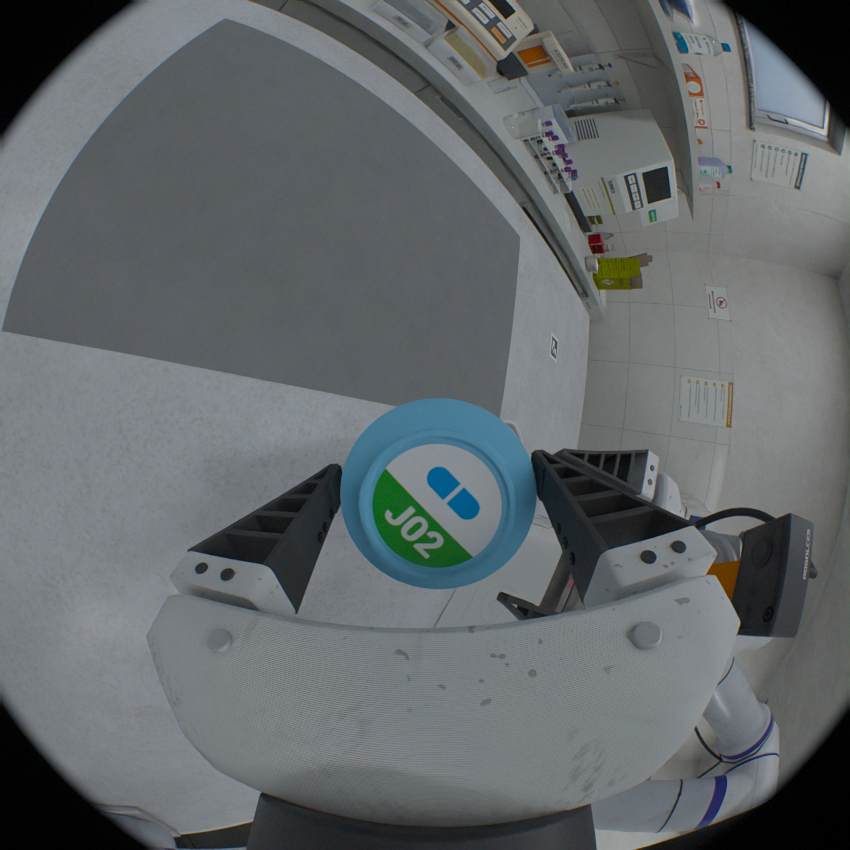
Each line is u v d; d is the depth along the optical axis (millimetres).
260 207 183
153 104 68
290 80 147
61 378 93
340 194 234
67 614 75
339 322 264
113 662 96
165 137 96
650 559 54
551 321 666
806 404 742
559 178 658
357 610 319
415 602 403
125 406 136
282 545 75
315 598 273
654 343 1463
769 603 60
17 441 62
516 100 508
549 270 641
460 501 104
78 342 100
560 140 641
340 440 282
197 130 114
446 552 104
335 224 239
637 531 74
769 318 914
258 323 207
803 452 744
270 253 201
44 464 83
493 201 433
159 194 117
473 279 410
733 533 1023
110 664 93
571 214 833
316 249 231
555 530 96
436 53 267
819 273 536
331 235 239
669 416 1388
